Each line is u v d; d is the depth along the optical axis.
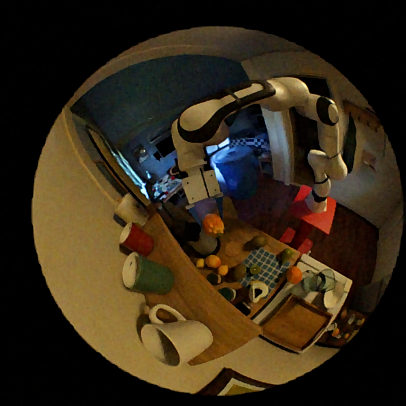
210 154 4.405
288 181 1.776
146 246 0.264
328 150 0.233
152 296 0.180
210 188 0.342
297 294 0.333
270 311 0.336
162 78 0.755
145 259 0.161
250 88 0.110
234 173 1.610
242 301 0.373
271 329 0.251
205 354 0.063
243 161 1.443
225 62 0.750
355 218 0.746
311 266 0.393
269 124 1.175
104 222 0.253
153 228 0.353
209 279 0.477
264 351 0.122
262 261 0.525
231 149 1.773
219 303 0.142
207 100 0.135
